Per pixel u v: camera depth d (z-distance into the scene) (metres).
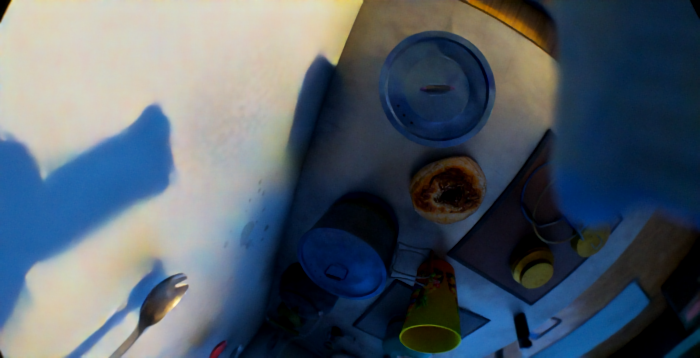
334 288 0.277
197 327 0.219
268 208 0.289
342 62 0.246
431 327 0.263
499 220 0.249
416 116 0.172
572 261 0.219
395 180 0.286
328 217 0.258
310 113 0.262
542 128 0.188
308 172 0.331
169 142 0.101
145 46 0.058
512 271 0.245
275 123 0.204
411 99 0.167
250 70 0.134
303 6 0.136
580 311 0.987
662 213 0.461
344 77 0.253
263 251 0.348
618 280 0.762
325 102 0.276
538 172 0.206
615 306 0.805
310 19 0.154
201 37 0.083
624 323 0.769
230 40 0.102
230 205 0.198
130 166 0.080
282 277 0.410
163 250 0.127
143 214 0.099
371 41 0.223
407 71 0.159
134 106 0.068
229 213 0.203
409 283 0.350
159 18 0.055
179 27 0.068
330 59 0.228
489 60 0.185
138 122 0.075
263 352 0.586
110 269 0.079
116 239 0.081
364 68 0.241
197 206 0.151
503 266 0.271
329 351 0.601
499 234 0.256
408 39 0.144
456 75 0.145
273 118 0.196
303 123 0.259
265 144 0.207
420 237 0.306
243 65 0.125
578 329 1.035
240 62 0.121
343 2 0.176
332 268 0.258
